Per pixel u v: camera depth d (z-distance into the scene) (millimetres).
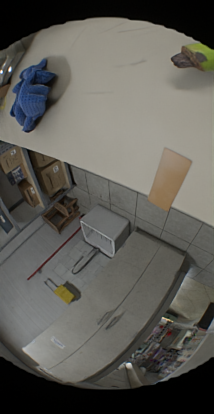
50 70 119
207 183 107
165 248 1551
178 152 109
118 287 1309
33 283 1770
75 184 2057
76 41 78
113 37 64
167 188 136
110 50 77
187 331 3398
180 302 2441
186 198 129
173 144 108
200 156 99
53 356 780
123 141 135
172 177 126
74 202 2289
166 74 73
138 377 1591
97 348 889
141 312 1121
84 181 1908
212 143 86
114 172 167
